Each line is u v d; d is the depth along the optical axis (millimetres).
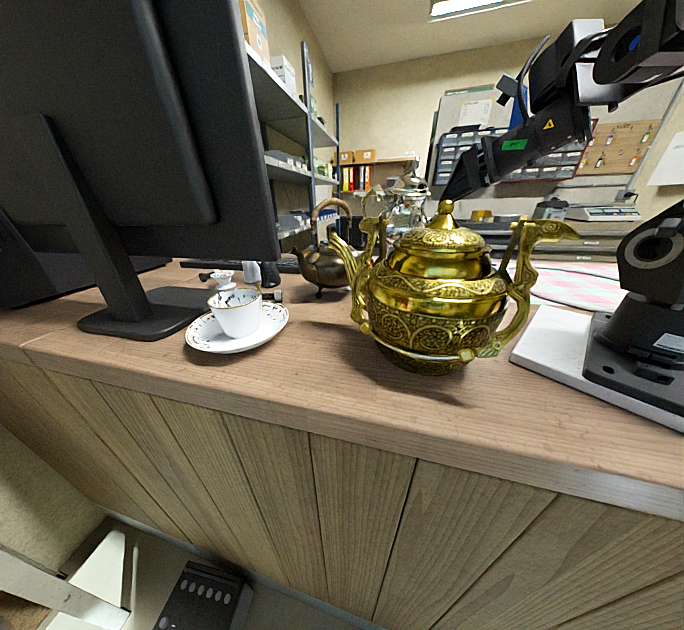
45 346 313
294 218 1525
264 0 1516
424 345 203
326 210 2375
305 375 246
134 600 673
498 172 364
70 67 206
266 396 222
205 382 241
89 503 801
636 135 1464
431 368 222
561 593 248
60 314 407
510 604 296
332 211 2480
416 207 431
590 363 216
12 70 222
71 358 291
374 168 3509
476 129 1561
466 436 178
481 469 186
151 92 200
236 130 220
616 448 167
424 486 220
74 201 268
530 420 190
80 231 288
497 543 234
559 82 286
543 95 307
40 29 196
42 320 387
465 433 181
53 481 704
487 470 185
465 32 2423
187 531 611
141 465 434
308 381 238
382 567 354
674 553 175
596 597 233
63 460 597
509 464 175
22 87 228
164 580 707
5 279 405
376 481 239
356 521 299
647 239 203
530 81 325
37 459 665
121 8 174
